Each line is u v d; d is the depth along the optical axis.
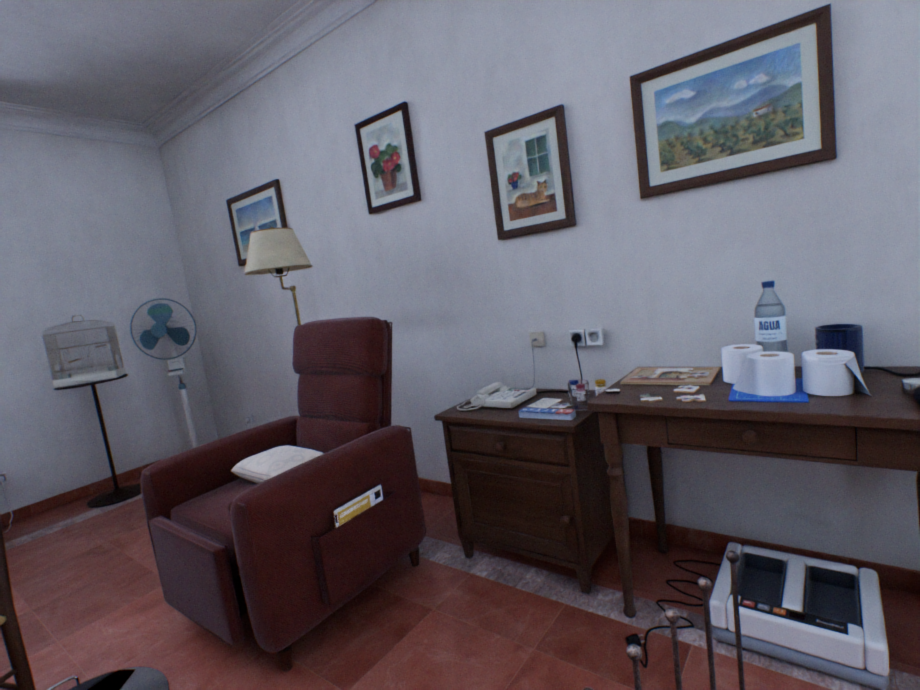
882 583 1.537
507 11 1.949
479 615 1.664
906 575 1.497
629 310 1.872
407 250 2.495
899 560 1.510
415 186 2.359
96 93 3.093
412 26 2.232
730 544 1.645
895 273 1.397
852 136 1.400
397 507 1.797
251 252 2.364
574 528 1.671
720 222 1.636
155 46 2.657
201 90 3.208
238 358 3.719
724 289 1.665
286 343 3.298
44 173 3.305
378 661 1.520
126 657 1.698
